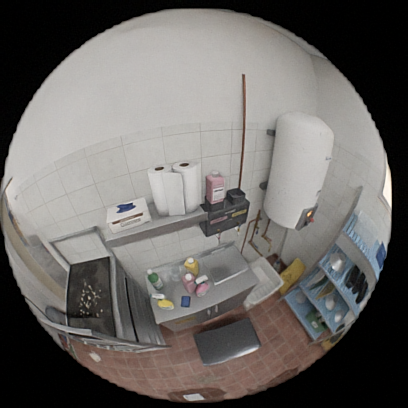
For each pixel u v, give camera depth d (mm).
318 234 1304
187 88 560
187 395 468
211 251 1302
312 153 585
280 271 1945
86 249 813
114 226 607
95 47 217
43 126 334
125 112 525
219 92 618
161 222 687
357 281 534
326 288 948
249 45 451
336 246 1022
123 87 451
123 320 659
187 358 1048
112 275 782
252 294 1649
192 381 734
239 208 944
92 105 434
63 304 1157
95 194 669
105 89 419
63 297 1306
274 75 616
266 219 1429
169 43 375
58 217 616
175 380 737
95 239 806
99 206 713
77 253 796
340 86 422
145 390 439
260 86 650
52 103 298
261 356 940
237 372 803
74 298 583
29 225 1887
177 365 954
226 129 756
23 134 242
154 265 1156
